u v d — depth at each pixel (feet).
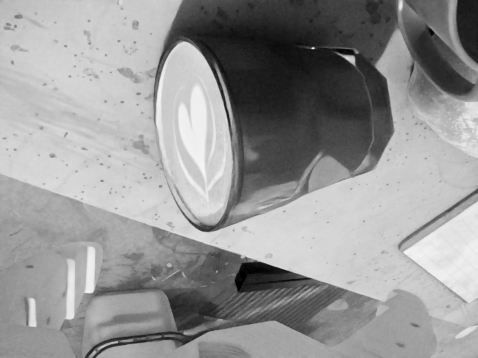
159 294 5.759
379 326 0.314
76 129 0.875
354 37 0.906
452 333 10.166
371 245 1.450
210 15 0.795
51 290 0.327
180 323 6.570
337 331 8.208
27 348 0.169
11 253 4.737
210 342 0.187
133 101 0.869
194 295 6.180
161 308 5.621
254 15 0.817
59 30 0.739
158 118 0.871
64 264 0.354
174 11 0.772
